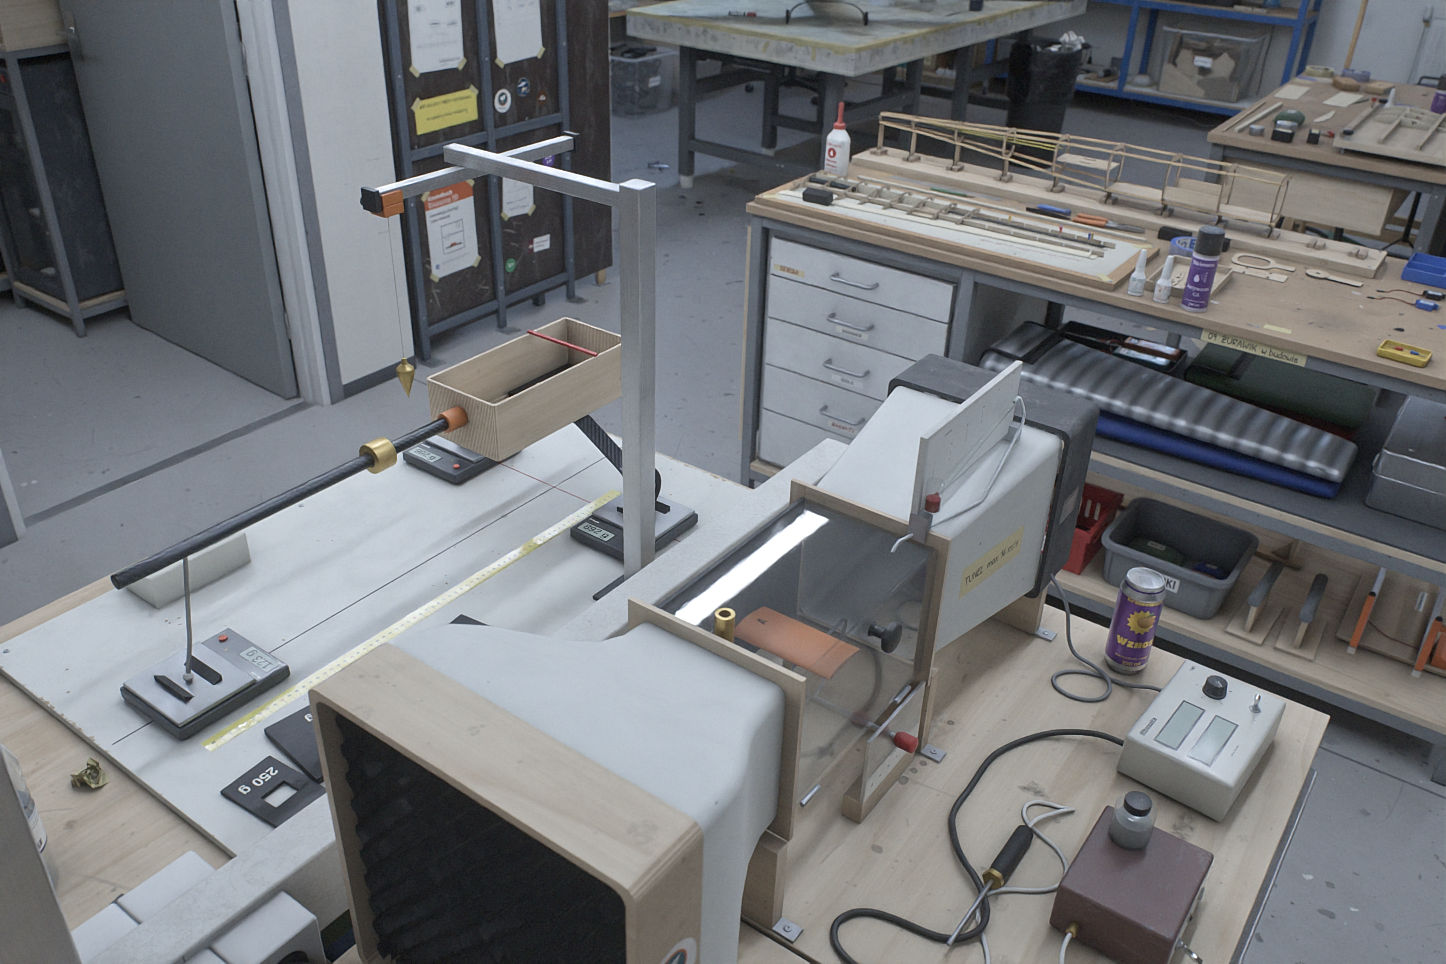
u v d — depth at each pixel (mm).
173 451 3477
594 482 1815
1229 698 1352
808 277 2898
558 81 4170
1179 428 2535
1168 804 1286
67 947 837
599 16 4234
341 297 3662
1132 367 2717
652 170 6146
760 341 3078
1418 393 2175
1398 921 2141
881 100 5468
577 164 4391
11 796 763
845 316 2879
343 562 1610
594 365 1677
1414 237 5003
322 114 3397
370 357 3835
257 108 3333
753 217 2906
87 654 1426
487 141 3970
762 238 2926
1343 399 2712
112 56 3629
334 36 3346
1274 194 3762
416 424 3669
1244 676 2735
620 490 1797
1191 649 2666
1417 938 2109
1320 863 2255
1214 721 1317
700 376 4029
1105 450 2612
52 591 2871
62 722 1340
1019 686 1449
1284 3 7110
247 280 3641
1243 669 2609
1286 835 1324
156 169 3727
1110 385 2632
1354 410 2673
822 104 6624
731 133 6850
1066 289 2491
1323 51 7089
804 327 2972
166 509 3205
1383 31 6867
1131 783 1312
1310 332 2299
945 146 6754
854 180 3027
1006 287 2582
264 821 1209
